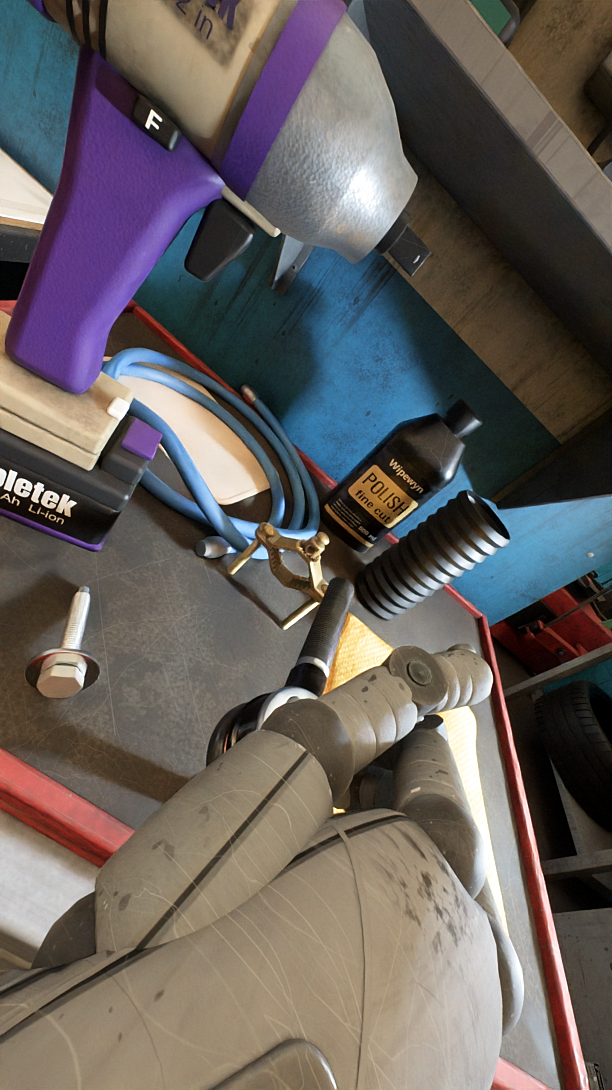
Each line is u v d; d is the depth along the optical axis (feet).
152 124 0.465
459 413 1.297
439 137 0.989
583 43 1.113
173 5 0.390
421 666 0.292
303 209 0.515
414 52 0.749
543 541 1.850
